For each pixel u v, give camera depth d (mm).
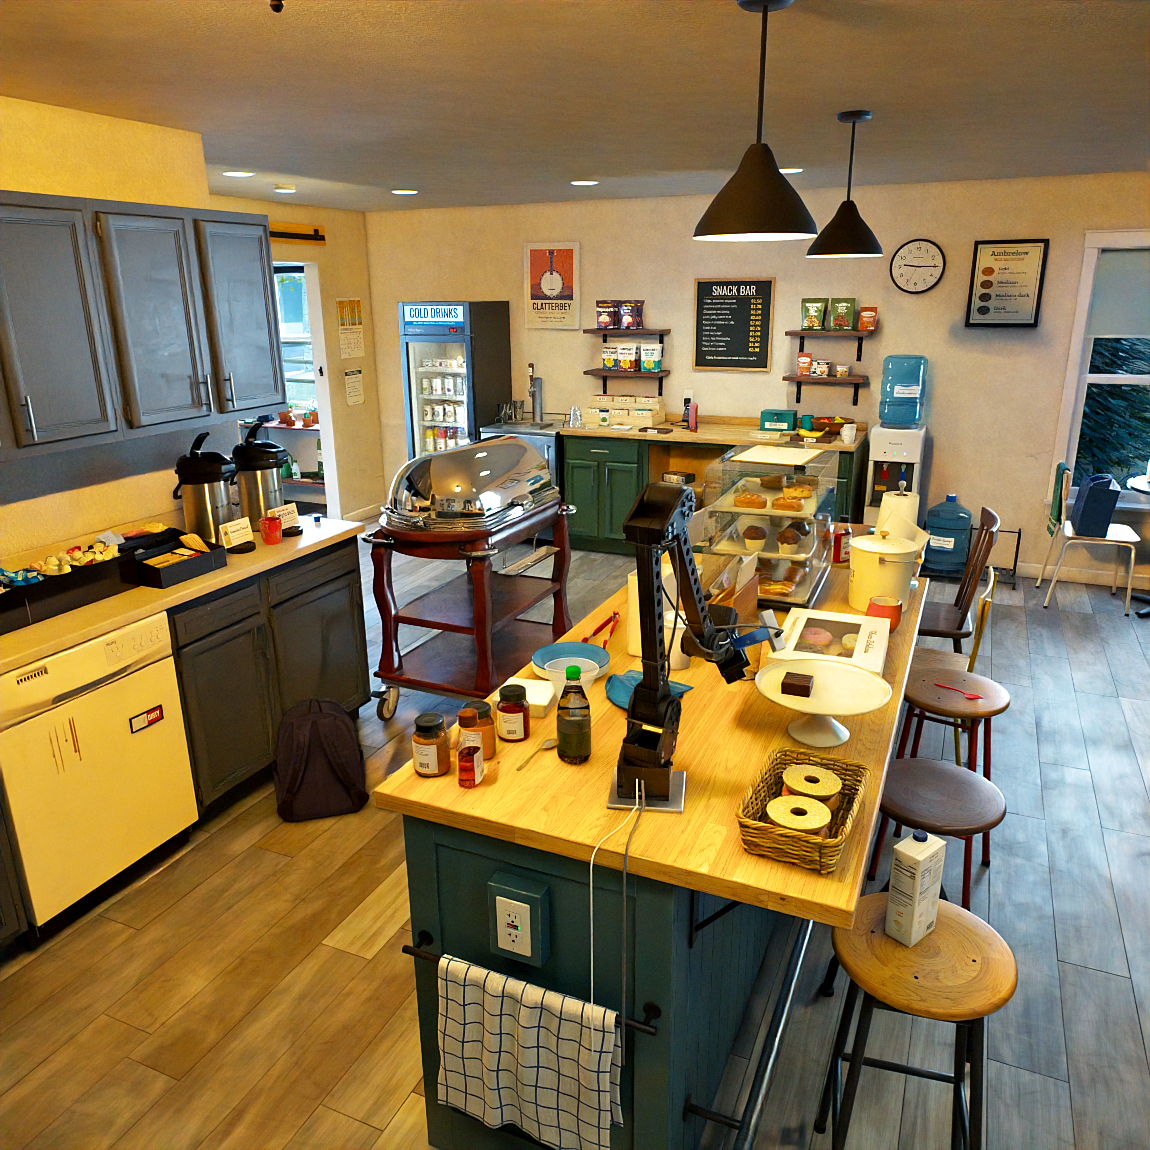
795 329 6062
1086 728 3886
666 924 1579
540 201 6445
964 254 5534
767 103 3082
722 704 2073
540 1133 1773
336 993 2465
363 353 7329
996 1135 2032
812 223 1991
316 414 7713
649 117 3312
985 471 5829
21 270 2638
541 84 2758
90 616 2700
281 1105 2127
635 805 1656
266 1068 2229
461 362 6454
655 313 6421
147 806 2875
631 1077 1726
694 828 1599
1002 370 5627
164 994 2467
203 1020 2378
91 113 3119
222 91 2807
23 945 2659
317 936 2683
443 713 4088
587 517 6457
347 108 3089
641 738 1713
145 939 2678
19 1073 2222
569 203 6452
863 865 1493
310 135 3616
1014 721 3955
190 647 2983
